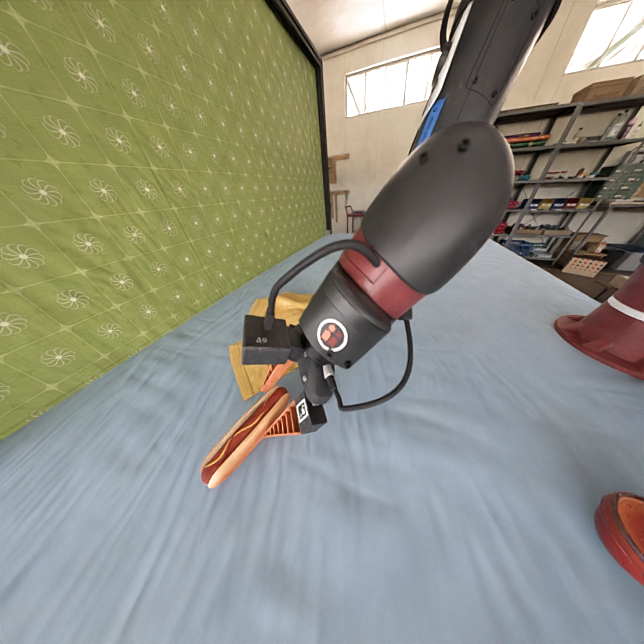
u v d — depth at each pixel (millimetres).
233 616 133
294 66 744
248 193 641
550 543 150
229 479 207
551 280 565
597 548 145
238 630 129
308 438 239
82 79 272
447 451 215
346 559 154
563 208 2377
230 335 438
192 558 158
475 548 152
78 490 203
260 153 659
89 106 284
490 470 196
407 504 180
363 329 106
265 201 731
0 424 254
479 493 181
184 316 501
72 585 148
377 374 316
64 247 287
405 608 132
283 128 752
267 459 222
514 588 134
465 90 161
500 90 159
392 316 135
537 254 2763
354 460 215
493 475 192
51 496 199
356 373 321
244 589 144
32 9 224
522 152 2419
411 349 146
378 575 146
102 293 339
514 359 318
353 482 198
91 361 338
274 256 853
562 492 175
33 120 240
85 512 187
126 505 191
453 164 86
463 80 160
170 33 360
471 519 167
